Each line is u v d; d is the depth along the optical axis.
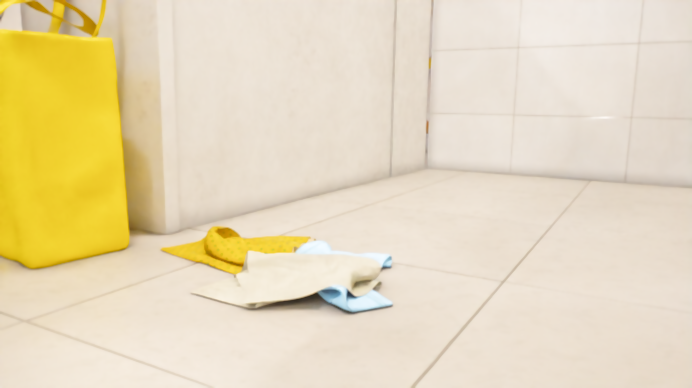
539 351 0.576
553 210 1.374
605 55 1.892
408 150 2.082
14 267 0.836
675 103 1.810
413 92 2.071
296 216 1.249
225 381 0.505
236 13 1.180
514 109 2.068
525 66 2.026
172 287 0.758
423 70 2.139
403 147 2.037
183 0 1.046
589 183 1.878
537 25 1.986
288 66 1.365
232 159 1.213
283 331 0.617
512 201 1.495
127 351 0.562
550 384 0.508
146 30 1.005
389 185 1.757
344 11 1.580
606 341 0.604
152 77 1.014
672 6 1.777
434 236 1.078
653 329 0.639
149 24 0.999
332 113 1.575
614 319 0.667
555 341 0.602
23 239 0.817
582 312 0.688
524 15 2.003
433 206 1.402
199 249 0.946
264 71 1.283
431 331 0.624
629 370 0.537
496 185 1.797
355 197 1.519
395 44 1.893
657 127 1.844
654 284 0.804
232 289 0.745
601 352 0.576
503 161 2.114
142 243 0.990
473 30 2.101
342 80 1.608
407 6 1.947
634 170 1.896
